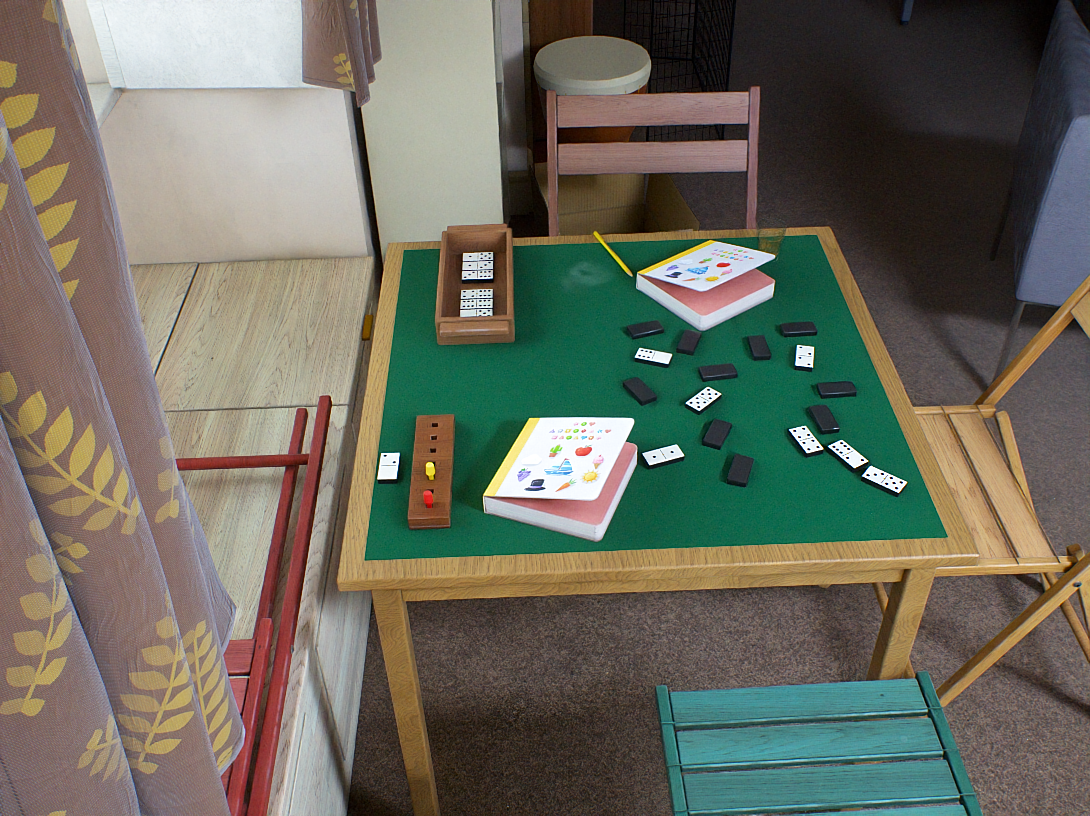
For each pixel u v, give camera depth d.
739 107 2.077
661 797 1.812
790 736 1.359
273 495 1.744
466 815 1.795
